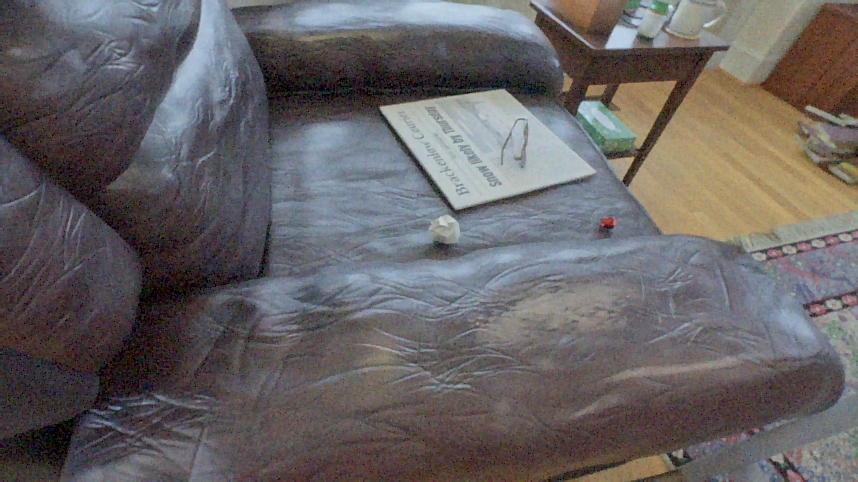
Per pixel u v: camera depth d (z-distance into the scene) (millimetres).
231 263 463
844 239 1500
